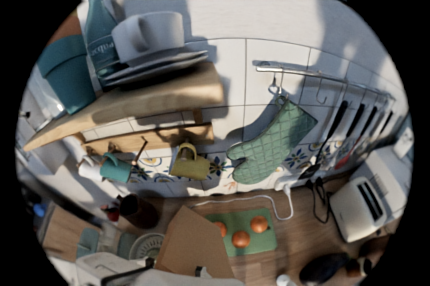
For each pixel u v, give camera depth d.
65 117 0.120
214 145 0.376
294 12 0.140
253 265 0.363
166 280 0.094
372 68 0.176
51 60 0.052
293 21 0.155
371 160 0.371
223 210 0.548
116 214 0.680
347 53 0.174
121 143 0.327
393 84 0.172
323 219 0.435
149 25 0.082
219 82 0.097
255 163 0.335
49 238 0.380
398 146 0.275
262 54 0.207
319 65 0.208
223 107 0.293
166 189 0.552
